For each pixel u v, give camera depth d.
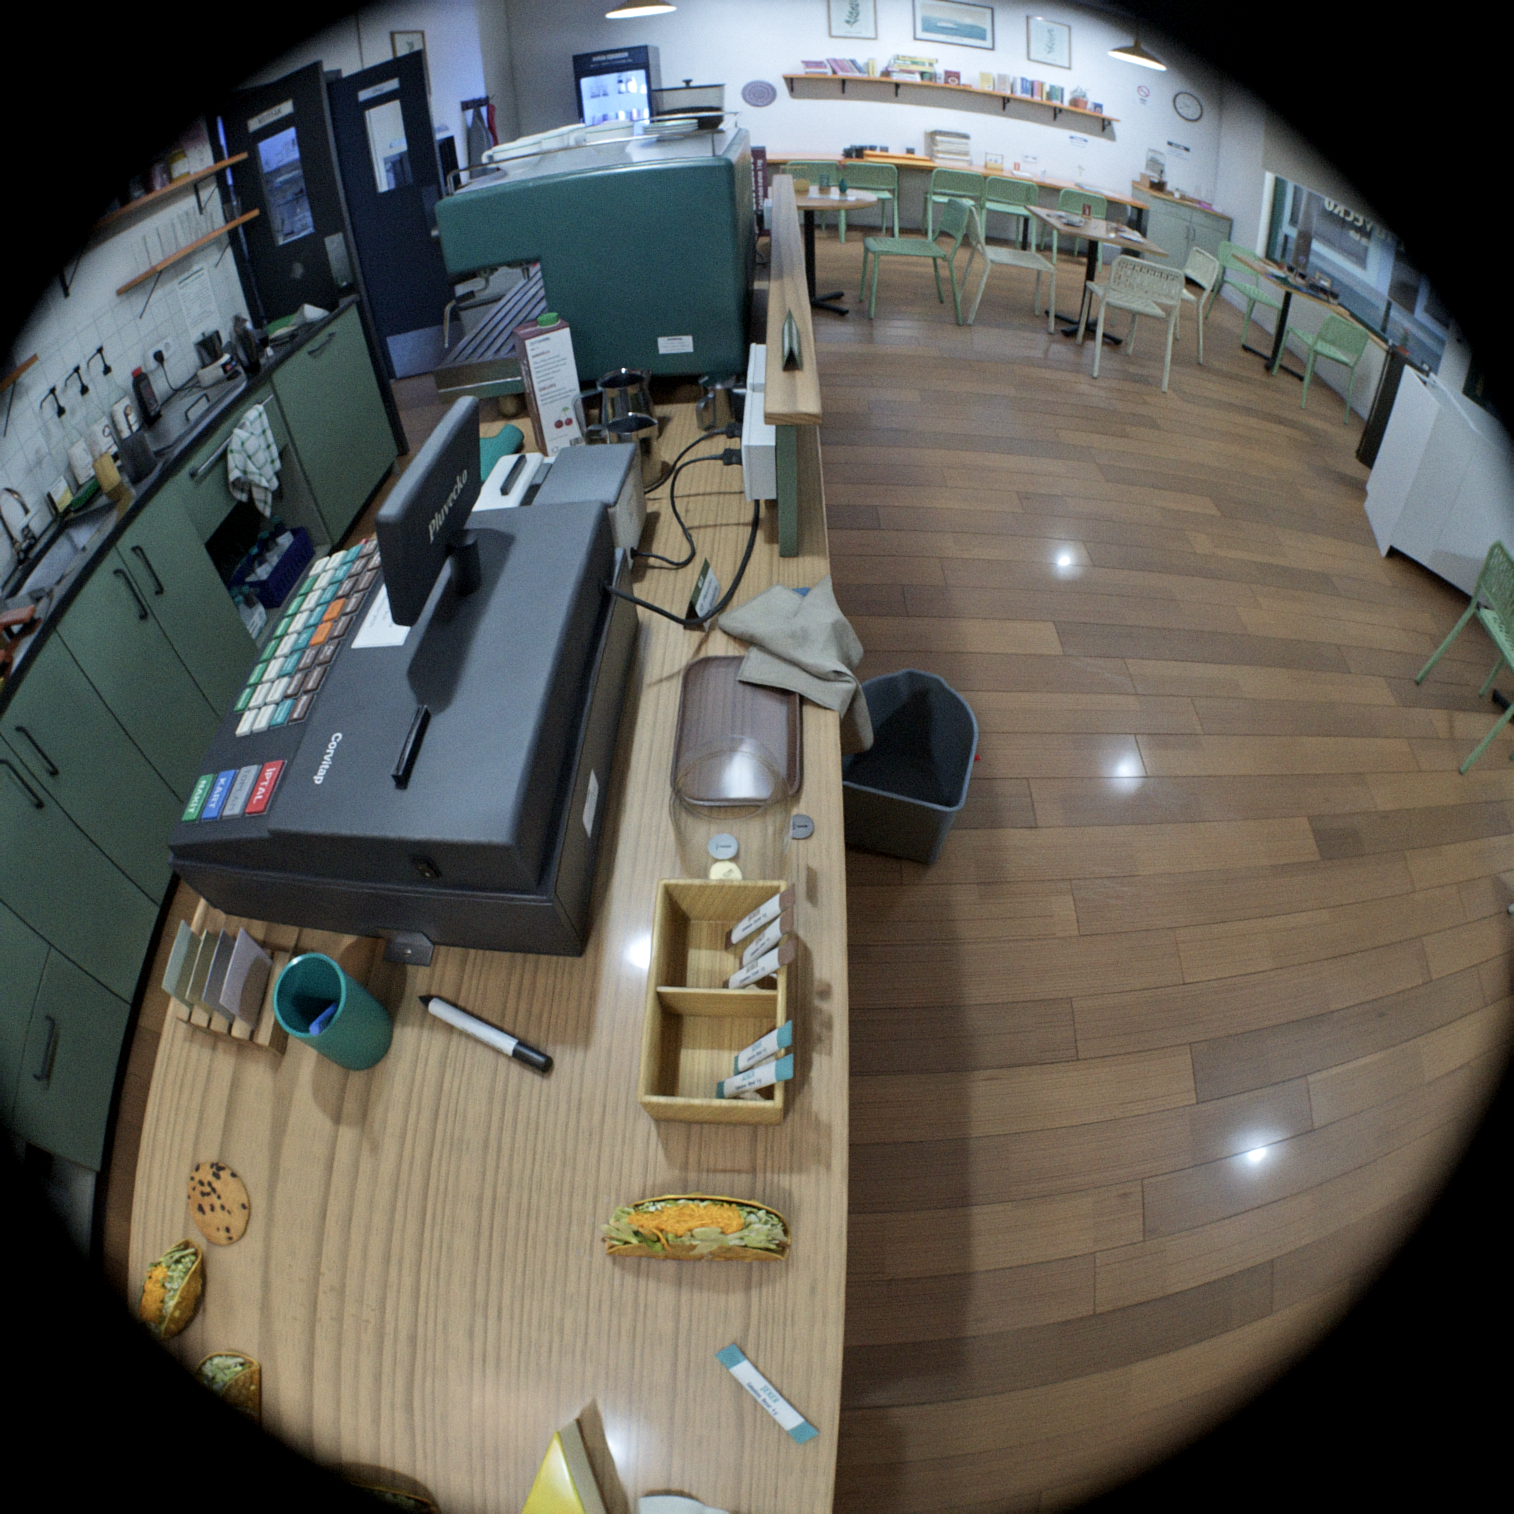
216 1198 0.454
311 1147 0.511
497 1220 0.485
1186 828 1.709
